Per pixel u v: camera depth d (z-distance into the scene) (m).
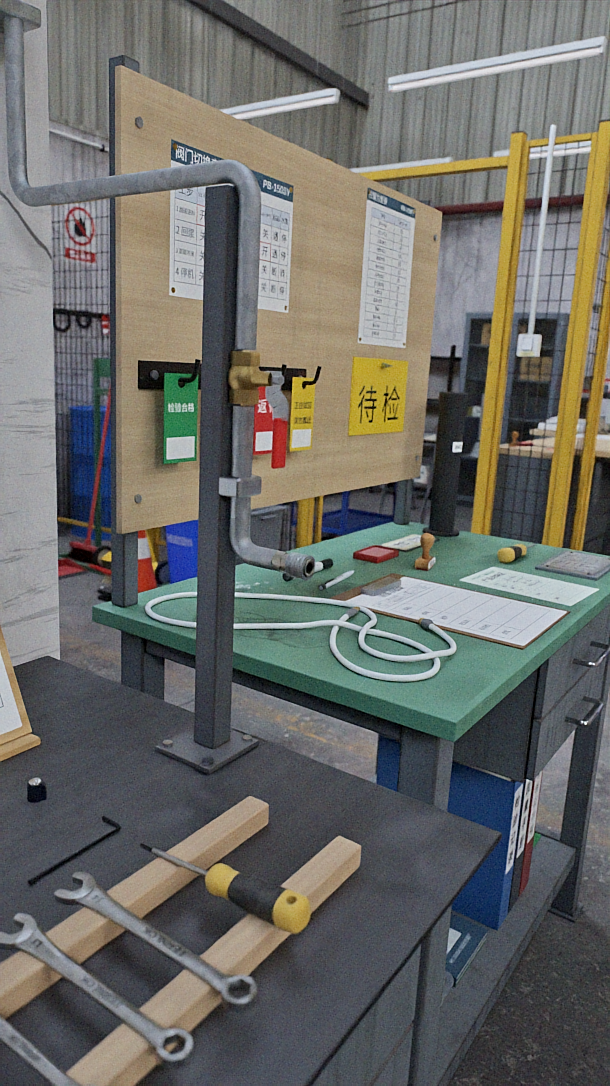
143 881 0.597
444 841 0.704
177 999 0.488
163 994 0.492
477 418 7.118
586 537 4.042
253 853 0.673
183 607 1.180
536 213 6.929
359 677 0.944
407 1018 0.690
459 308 7.478
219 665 0.823
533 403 7.180
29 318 0.998
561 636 1.151
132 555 1.158
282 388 1.369
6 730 0.826
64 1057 0.468
